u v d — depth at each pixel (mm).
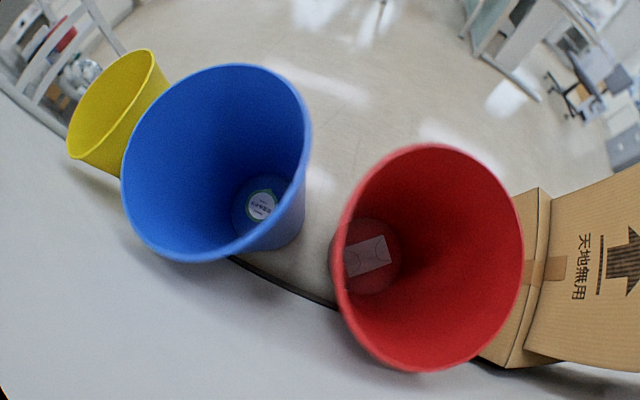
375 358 248
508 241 236
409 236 550
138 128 222
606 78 506
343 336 308
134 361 63
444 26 1057
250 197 555
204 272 303
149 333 96
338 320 402
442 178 311
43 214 79
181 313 151
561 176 787
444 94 822
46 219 80
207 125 357
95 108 284
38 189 89
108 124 341
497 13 664
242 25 890
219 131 391
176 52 818
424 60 885
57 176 154
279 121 359
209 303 208
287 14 935
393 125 740
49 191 111
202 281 261
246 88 304
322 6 984
